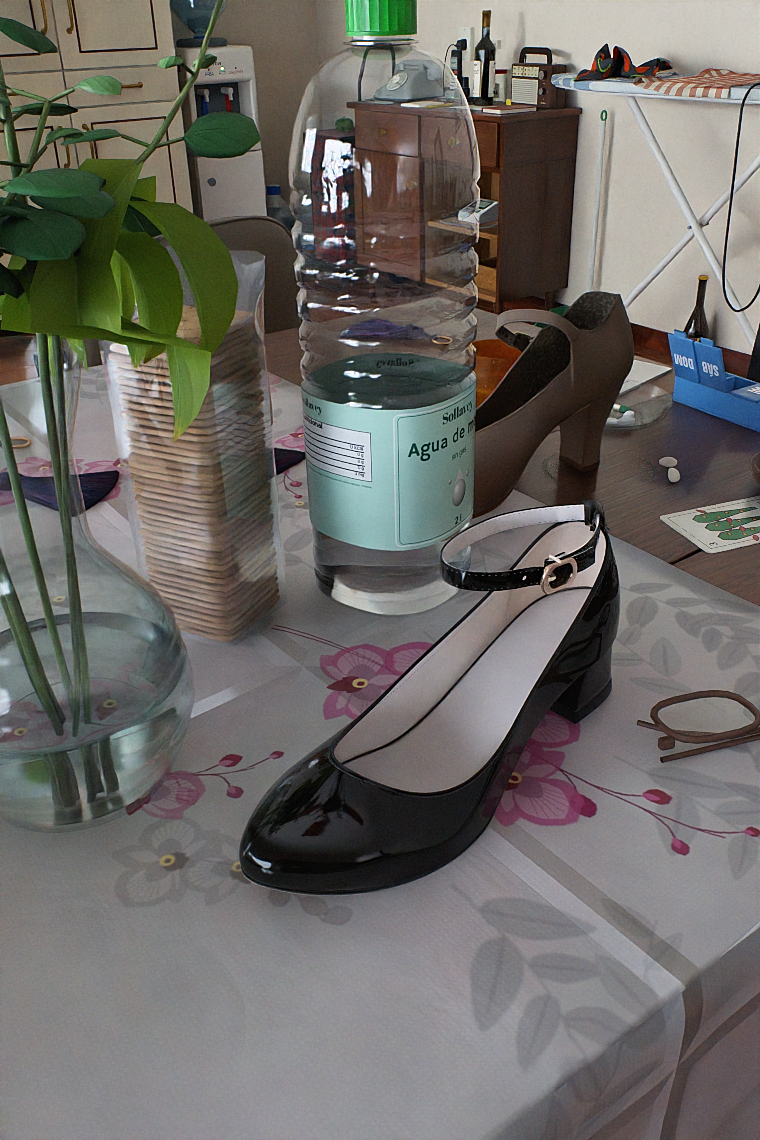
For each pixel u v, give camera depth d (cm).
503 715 48.4
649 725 50.7
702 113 308.8
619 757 49.6
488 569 66.2
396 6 47.9
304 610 62.5
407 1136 32.9
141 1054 36.1
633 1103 38.3
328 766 43.0
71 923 41.4
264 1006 37.6
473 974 38.4
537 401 72.9
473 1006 37.2
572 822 45.7
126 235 40.6
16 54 345.8
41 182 30.4
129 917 41.6
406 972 38.7
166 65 39.8
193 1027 37.0
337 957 39.5
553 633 51.1
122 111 374.4
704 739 48.4
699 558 67.2
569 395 73.8
